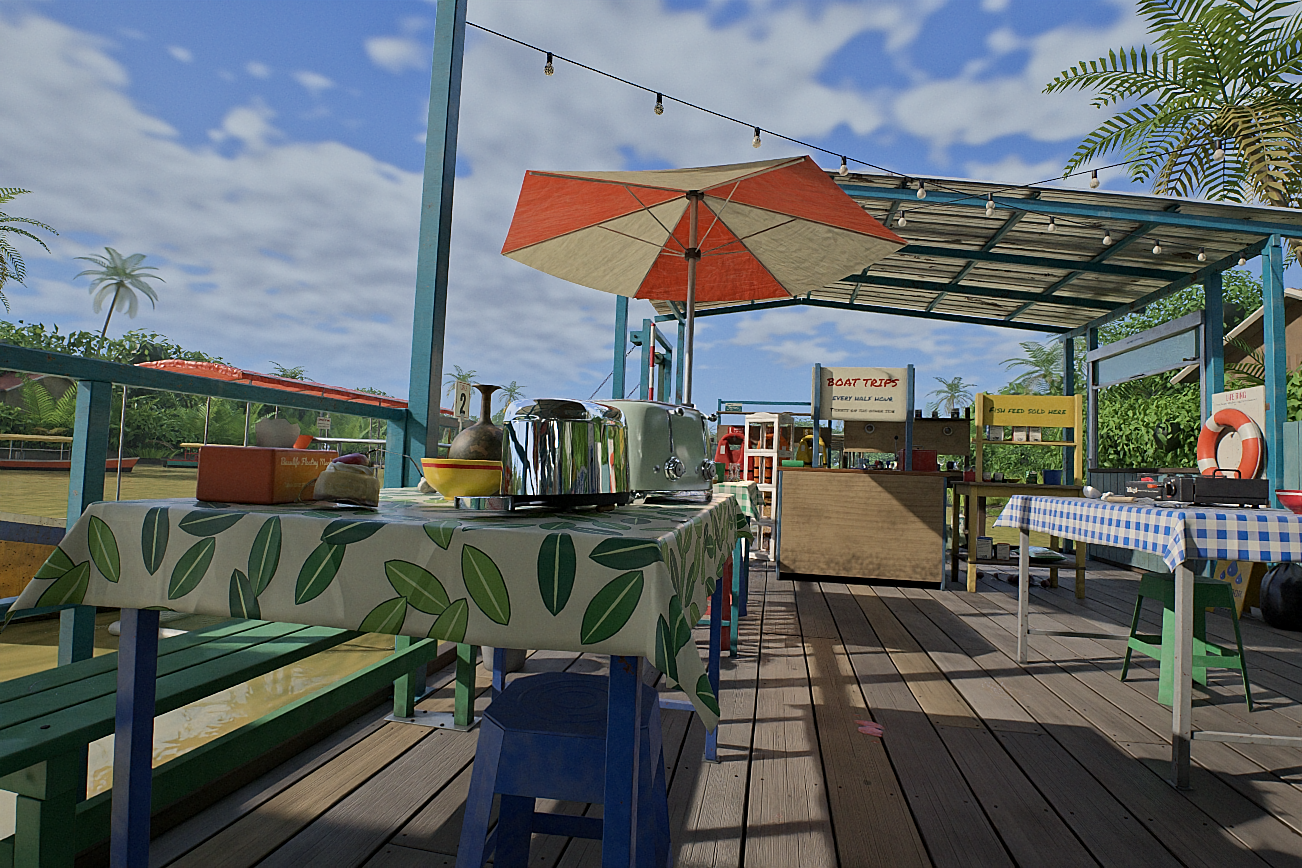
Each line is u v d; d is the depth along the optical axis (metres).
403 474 2.110
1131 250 4.941
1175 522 1.625
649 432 1.173
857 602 3.922
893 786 1.599
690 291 3.363
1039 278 5.906
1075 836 1.395
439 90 2.175
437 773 1.577
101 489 1.155
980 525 6.550
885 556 4.464
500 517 0.781
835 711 2.102
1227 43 13.004
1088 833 1.392
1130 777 1.663
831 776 1.646
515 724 0.846
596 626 0.605
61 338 43.645
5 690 0.873
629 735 0.633
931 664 2.663
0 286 32.374
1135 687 2.411
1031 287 6.183
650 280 4.232
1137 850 1.325
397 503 0.934
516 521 0.737
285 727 1.286
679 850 1.298
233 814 1.339
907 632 3.196
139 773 0.756
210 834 1.261
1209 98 14.231
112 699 0.871
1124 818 1.456
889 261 6.128
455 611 0.633
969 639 3.086
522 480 0.838
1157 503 1.863
